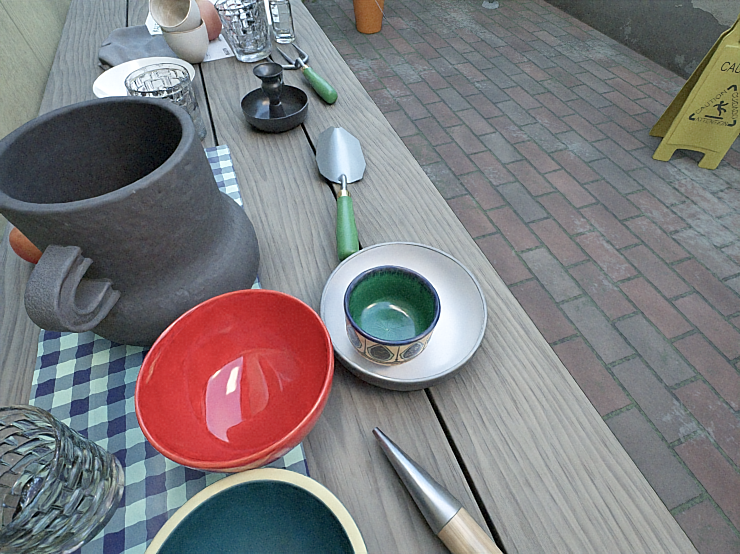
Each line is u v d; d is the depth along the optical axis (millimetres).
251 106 684
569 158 1961
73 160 370
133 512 320
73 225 276
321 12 3156
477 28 2953
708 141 1826
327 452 350
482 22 3023
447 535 291
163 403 312
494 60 2626
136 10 1000
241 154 623
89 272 318
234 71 795
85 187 389
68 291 286
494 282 466
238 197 558
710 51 1689
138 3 1030
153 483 334
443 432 362
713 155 1860
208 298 370
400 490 331
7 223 529
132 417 367
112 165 397
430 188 571
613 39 2824
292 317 359
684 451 1116
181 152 306
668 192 1801
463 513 299
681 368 1271
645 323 1375
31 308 276
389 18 3076
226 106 712
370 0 2705
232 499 280
